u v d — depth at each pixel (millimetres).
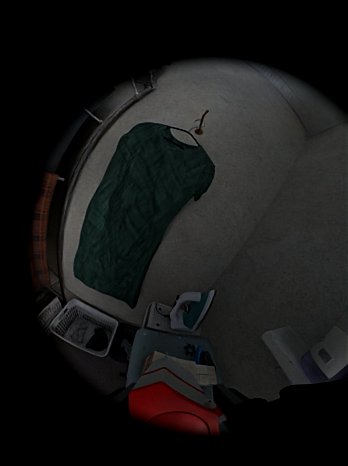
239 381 179
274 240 449
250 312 355
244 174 485
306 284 243
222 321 431
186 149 293
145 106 182
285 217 449
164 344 250
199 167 346
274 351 104
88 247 278
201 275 620
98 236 306
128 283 432
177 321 380
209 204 493
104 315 449
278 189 581
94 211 254
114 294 411
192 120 297
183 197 373
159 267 522
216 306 525
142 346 195
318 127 324
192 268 585
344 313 67
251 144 424
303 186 408
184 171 338
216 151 401
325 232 248
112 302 485
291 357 83
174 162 309
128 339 546
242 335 313
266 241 490
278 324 244
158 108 212
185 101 228
